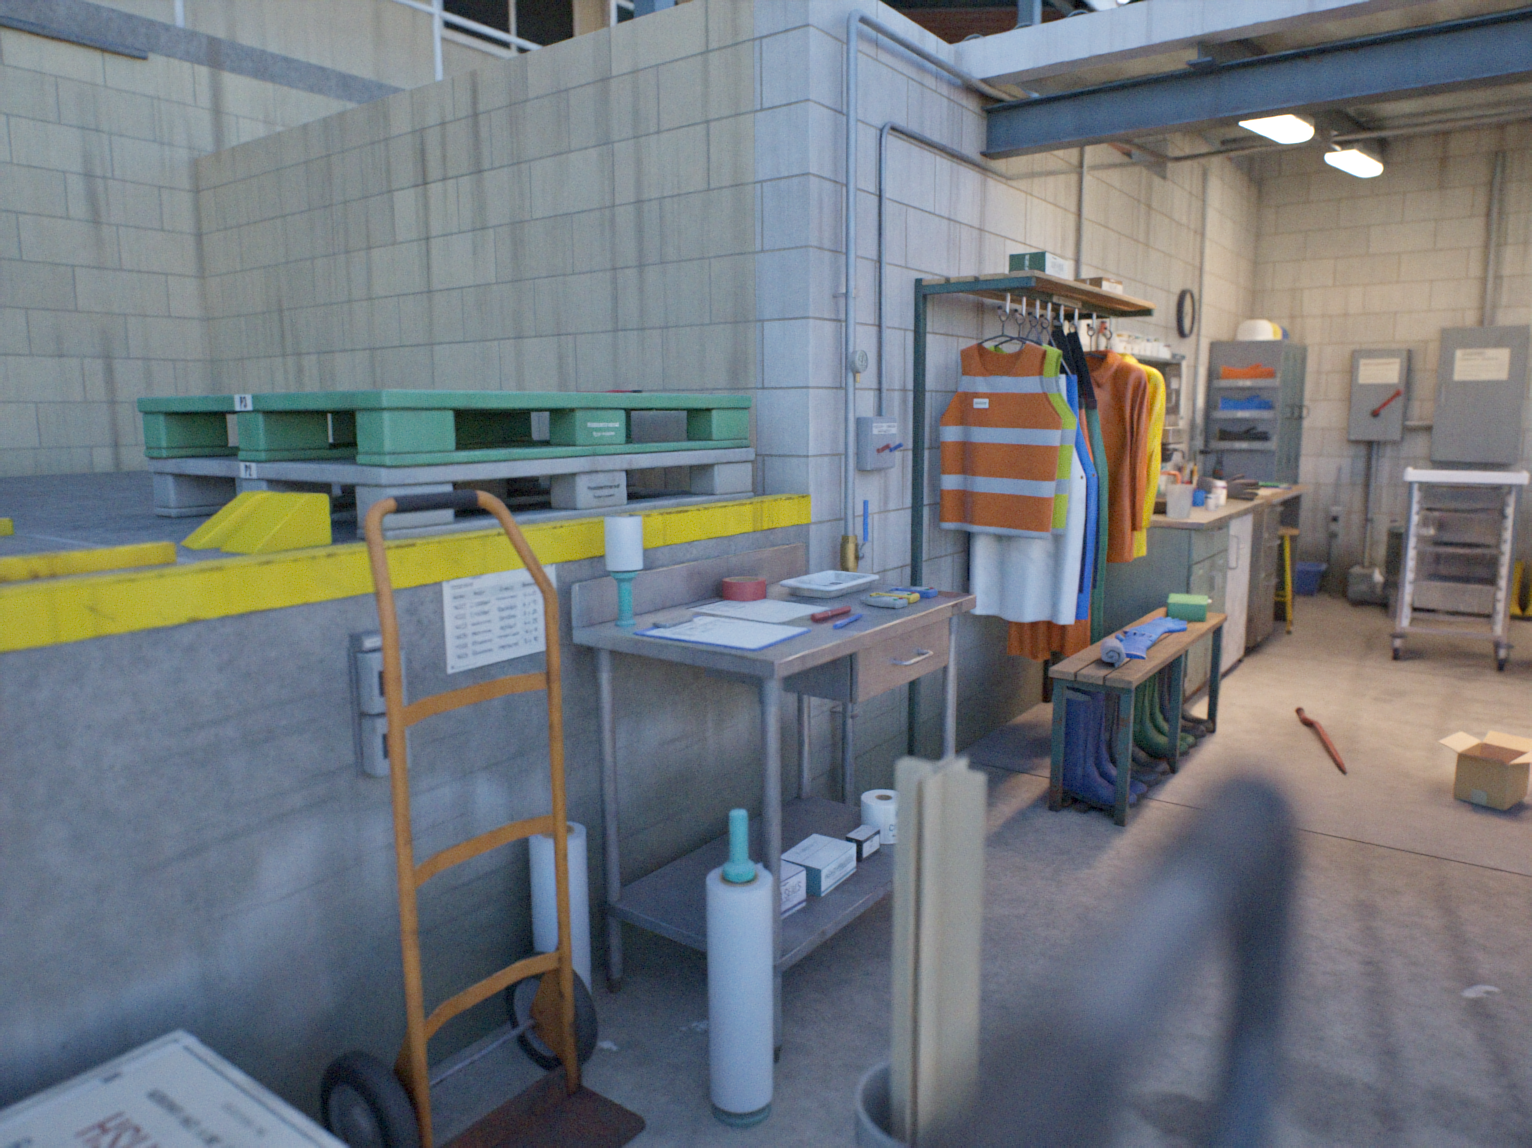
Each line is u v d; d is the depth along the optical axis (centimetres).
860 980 248.2
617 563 226.4
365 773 195.3
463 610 211.4
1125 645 365.3
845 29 306.3
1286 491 603.3
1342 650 584.5
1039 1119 20.0
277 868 183.7
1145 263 557.1
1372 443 732.6
